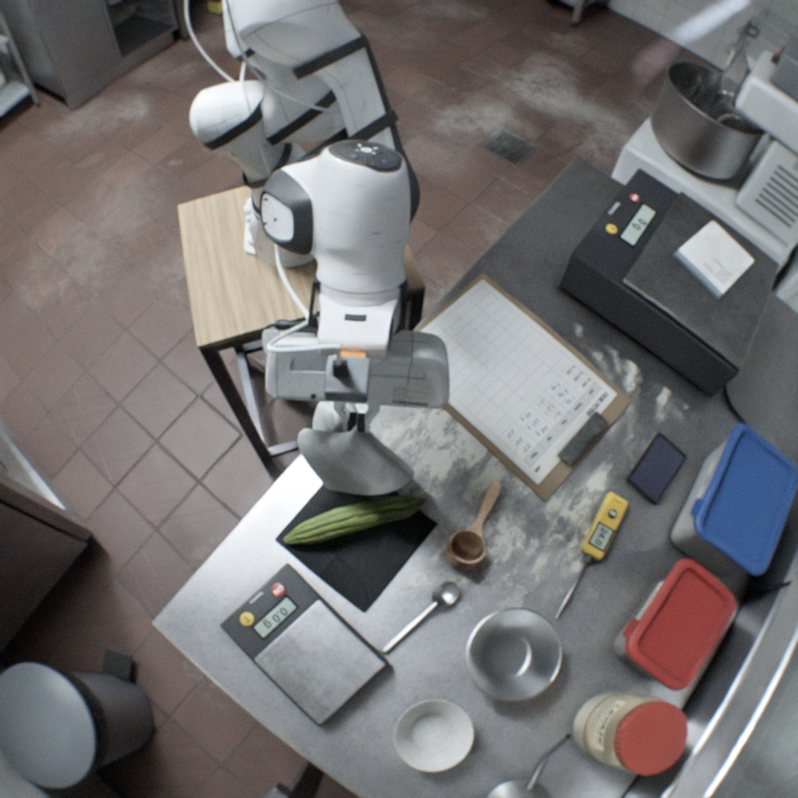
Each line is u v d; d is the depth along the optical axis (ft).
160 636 5.052
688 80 5.562
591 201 3.432
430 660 2.375
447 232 6.987
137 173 7.410
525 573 2.534
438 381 2.033
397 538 2.585
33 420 5.886
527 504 2.661
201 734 4.688
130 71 8.573
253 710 2.259
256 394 6.075
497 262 3.199
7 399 5.980
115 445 5.806
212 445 5.842
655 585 2.449
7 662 4.783
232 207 3.816
